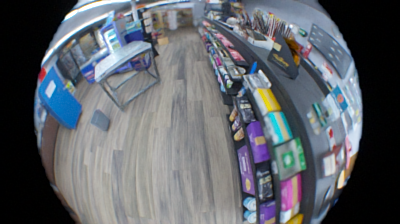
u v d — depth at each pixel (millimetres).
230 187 906
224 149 1155
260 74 590
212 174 1000
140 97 1599
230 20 1074
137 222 569
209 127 1311
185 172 1013
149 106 1493
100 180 790
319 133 242
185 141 1211
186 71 1956
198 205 801
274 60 489
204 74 1898
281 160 357
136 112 1434
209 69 1996
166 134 1256
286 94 382
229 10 1395
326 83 722
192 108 1469
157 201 799
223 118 1381
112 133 1224
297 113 318
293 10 691
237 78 871
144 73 1988
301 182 223
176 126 1318
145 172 982
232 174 989
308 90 405
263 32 746
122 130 1262
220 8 1445
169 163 1063
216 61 1298
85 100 1658
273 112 453
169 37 3464
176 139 1223
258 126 584
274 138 382
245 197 635
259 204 393
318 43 562
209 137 1239
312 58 989
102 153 1030
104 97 1653
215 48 1207
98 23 2296
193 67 2035
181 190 897
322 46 491
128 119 1365
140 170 988
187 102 1527
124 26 1297
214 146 1177
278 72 462
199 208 779
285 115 412
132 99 1451
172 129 1294
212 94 1614
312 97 372
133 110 1454
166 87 1709
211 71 1957
